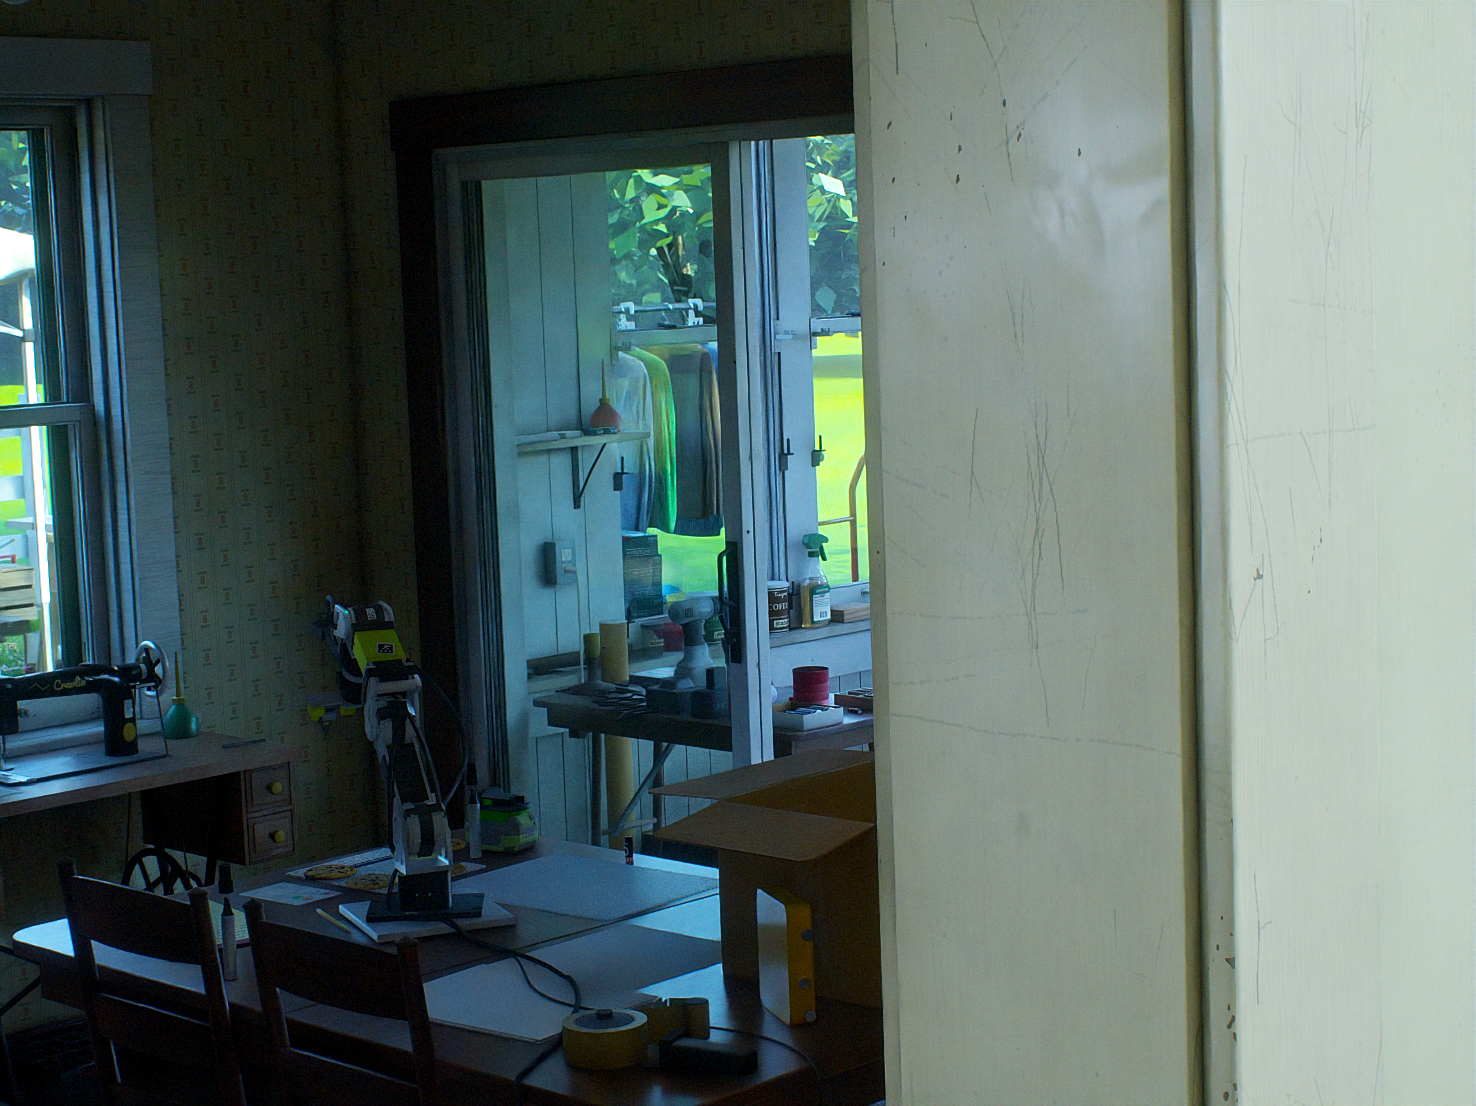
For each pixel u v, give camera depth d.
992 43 1.083
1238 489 1.041
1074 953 1.102
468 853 4.767
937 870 1.149
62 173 6.125
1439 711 1.192
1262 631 1.058
